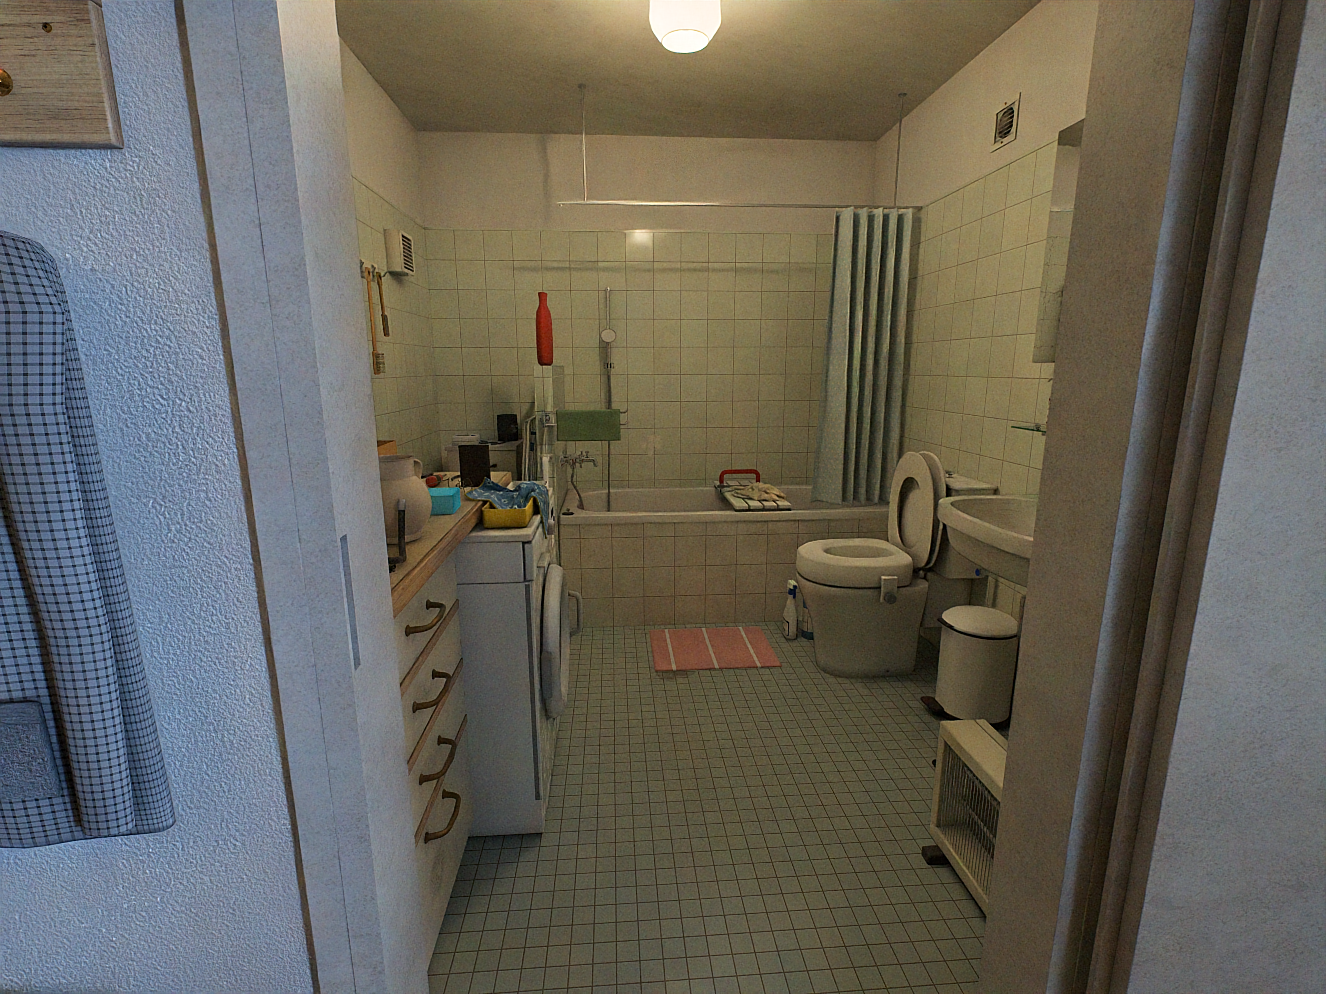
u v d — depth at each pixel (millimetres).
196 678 726
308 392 660
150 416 665
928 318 2874
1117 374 752
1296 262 631
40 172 612
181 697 730
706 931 1428
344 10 2136
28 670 642
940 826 1636
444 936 1418
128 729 675
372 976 812
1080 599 818
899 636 2540
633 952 1377
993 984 1026
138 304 642
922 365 2938
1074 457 824
